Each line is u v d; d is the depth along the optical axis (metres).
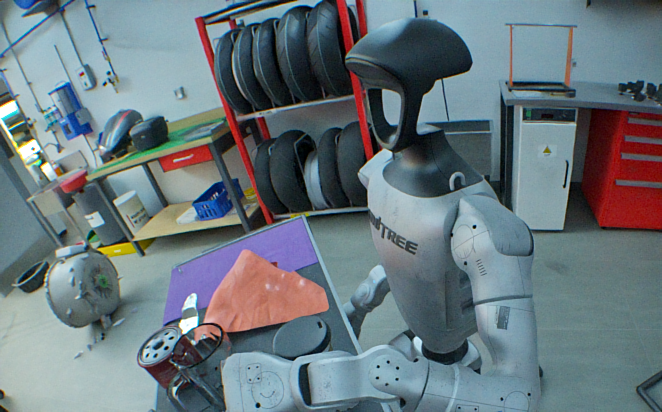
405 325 1.856
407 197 0.437
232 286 0.662
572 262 2.119
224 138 2.095
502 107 2.274
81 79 1.927
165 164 2.072
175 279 0.826
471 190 0.419
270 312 0.664
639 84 1.844
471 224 0.378
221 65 1.644
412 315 0.588
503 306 0.375
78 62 1.857
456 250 0.404
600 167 2.192
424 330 0.589
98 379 1.754
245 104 1.905
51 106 2.088
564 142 1.867
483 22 1.899
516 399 0.372
